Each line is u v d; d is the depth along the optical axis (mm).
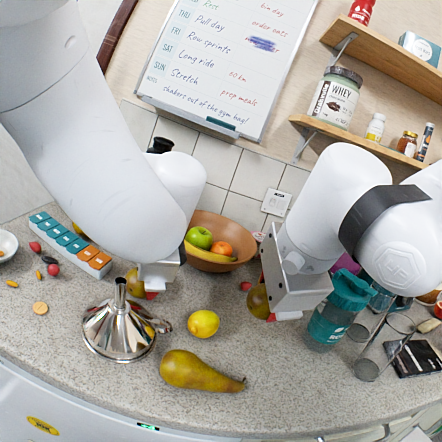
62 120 94
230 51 710
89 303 222
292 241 214
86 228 110
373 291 345
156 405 127
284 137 765
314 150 787
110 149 122
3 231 182
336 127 590
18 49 56
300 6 755
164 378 160
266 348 313
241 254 563
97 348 153
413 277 128
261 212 744
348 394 233
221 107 709
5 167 569
